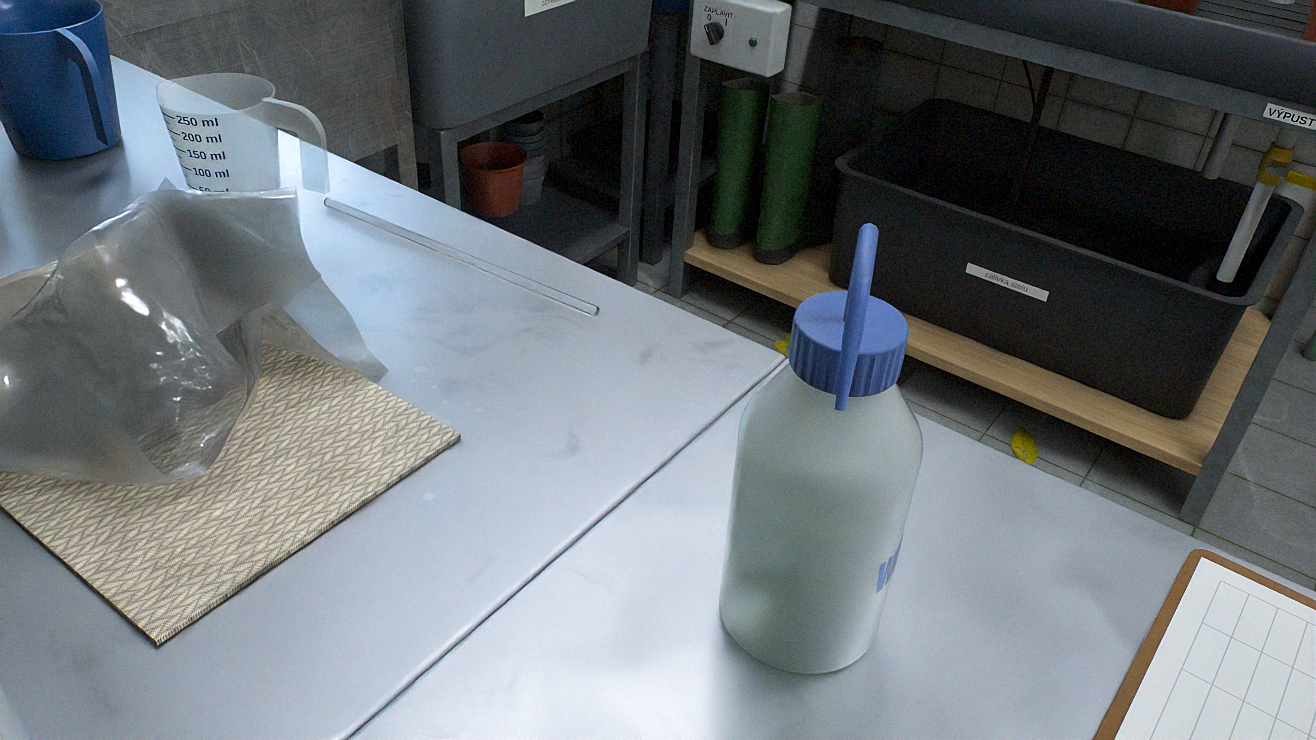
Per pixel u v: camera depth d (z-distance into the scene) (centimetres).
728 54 192.5
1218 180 211.6
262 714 42.1
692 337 65.8
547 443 56.7
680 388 61.4
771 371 63.7
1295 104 146.9
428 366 61.8
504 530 51.2
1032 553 51.9
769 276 223.5
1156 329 182.9
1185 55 151.5
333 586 47.7
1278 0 185.0
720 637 46.5
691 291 240.5
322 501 51.6
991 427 205.3
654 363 63.3
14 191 76.4
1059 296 191.2
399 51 152.6
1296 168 209.1
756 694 44.2
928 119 237.9
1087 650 47.1
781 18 185.0
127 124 86.8
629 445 56.9
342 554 49.3
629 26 198.6
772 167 214.6
